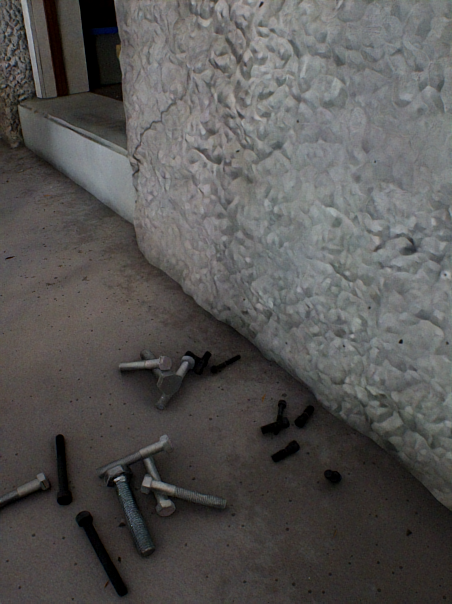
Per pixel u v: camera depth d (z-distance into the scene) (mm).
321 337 429
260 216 431
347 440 417
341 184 335
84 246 737
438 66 235
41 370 496
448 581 302
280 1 314
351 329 387
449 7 218
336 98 311
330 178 341
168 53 455
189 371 497
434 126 259
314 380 452
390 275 330
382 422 391
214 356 517
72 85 1236
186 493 355
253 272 479
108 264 687
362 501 364
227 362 501
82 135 865
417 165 280
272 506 363
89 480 382
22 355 517
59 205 887
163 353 521
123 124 890
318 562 322
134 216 684
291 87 339
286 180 389
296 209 390
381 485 376
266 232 432
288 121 361
